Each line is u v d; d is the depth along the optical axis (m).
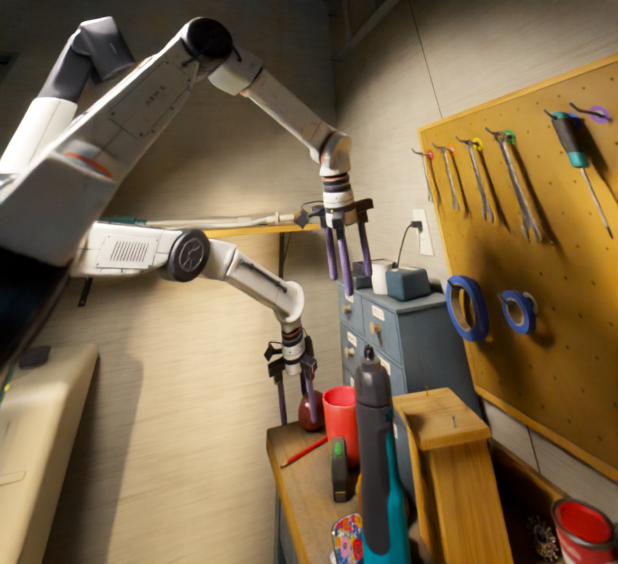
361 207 0.635
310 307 1.232
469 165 0.792
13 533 0.608
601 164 0.526
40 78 1.388
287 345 0.807
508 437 0.608
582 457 0.478
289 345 0.806
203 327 1.100
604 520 0.427
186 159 1.393
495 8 0.825
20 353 0.240
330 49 2.041
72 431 0.819
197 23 0.551
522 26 0.740
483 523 0.462
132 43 1.623
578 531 0.419
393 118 1.204
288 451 0.708
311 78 1.862
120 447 0.896
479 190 0.708
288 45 1.948
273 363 0.802
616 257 0.486
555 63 0.651
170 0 1.853
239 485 0.925
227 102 1.608
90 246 0.607
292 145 1.589
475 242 0.736
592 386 0.484
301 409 0.778
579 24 0.619
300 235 1.367
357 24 1.699
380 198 1.195
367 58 1.511
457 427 0.522
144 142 0.384
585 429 0.482
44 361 0.838
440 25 1.029
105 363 0.979
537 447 0.558
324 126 0.649
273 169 1.491
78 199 0.296
